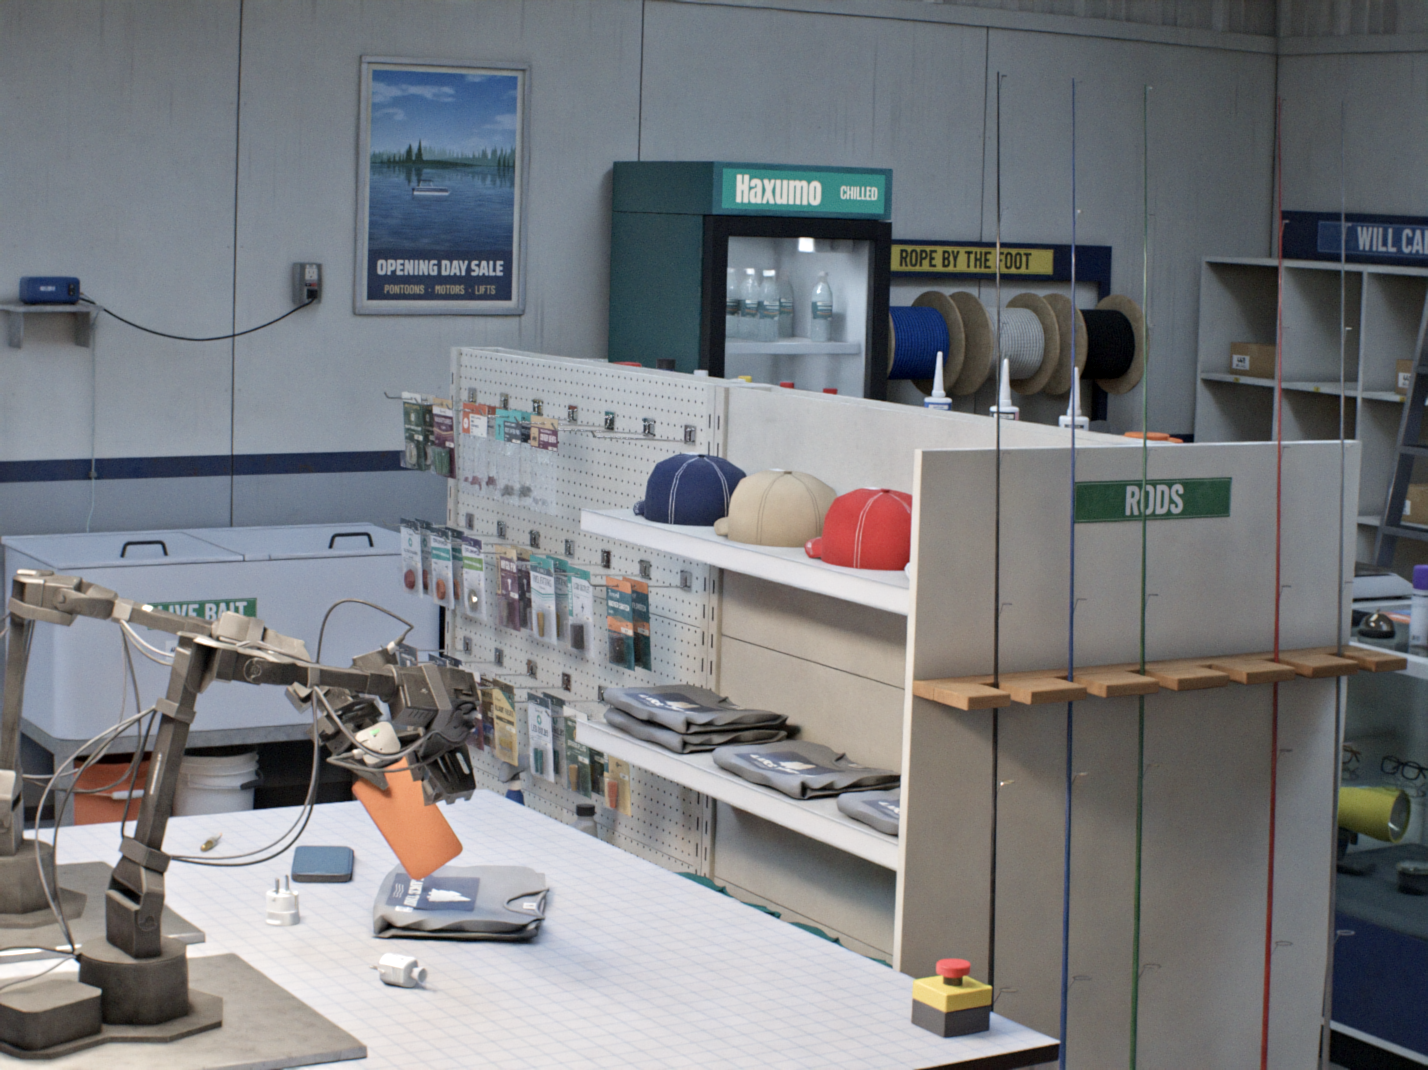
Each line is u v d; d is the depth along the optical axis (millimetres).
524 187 7751
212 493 7397
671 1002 3195
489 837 4000
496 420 5333
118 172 7138
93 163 7098
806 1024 3122
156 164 7190
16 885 3370
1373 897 5807
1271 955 4006
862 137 8337
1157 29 8869
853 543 4086
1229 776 4032
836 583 4030
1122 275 8932
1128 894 3958
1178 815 3989
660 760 4524
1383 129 8737
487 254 7731
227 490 7418
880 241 7667
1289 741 4088
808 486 4354
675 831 5063
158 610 3413
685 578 4984
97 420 7199
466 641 5827
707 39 8012
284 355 7454
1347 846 6051
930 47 8425
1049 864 3872
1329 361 8782
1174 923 4014
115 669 6712
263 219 7370
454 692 3169
